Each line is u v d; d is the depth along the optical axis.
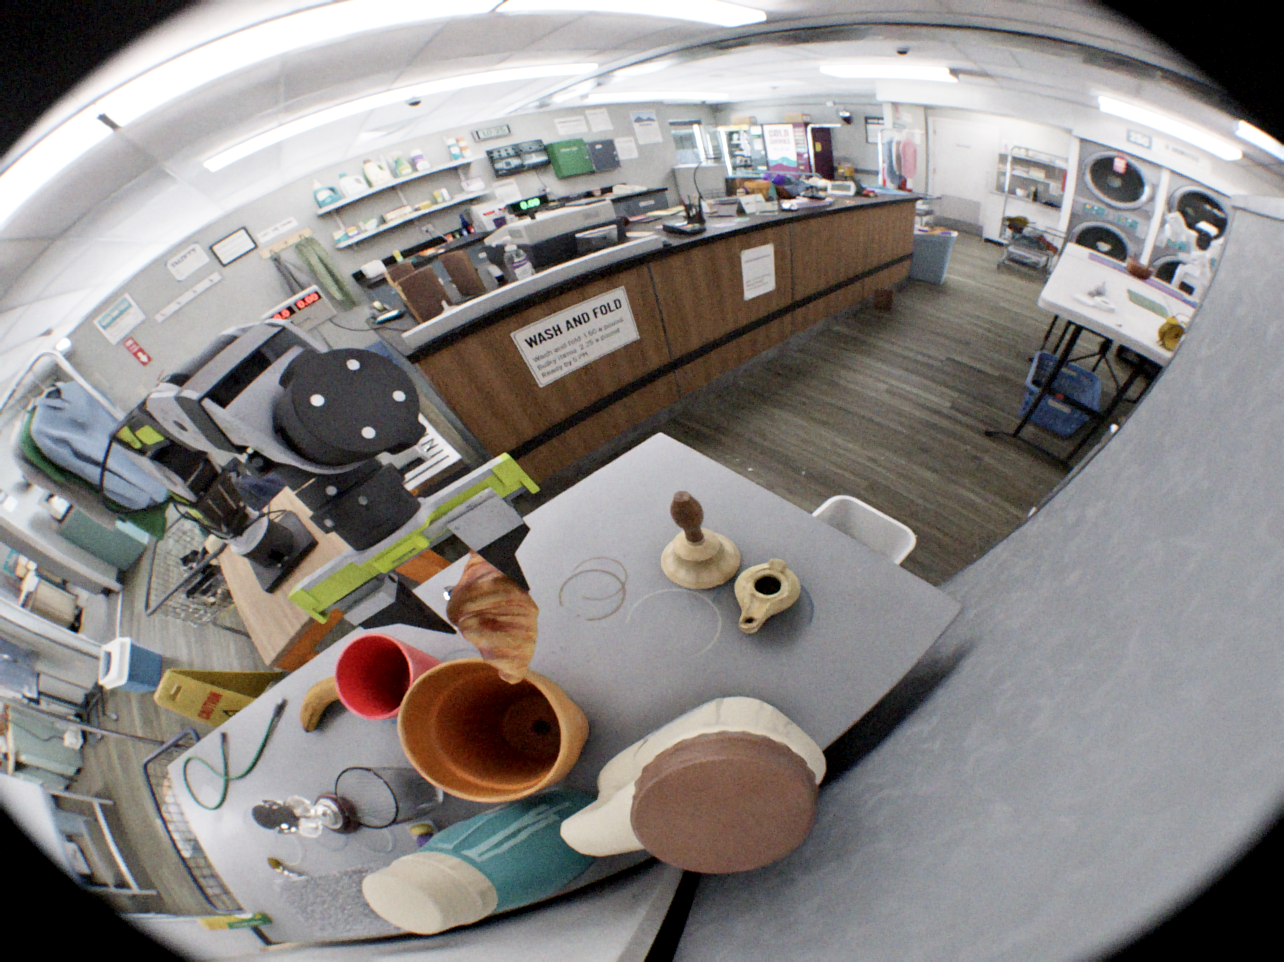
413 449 0.292
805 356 2.078
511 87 1.604
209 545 1.093
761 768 0.090
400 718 0.248
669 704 0.344
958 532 1.259
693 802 0.086
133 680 1.013
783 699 0.328
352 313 2.525
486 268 1.431
